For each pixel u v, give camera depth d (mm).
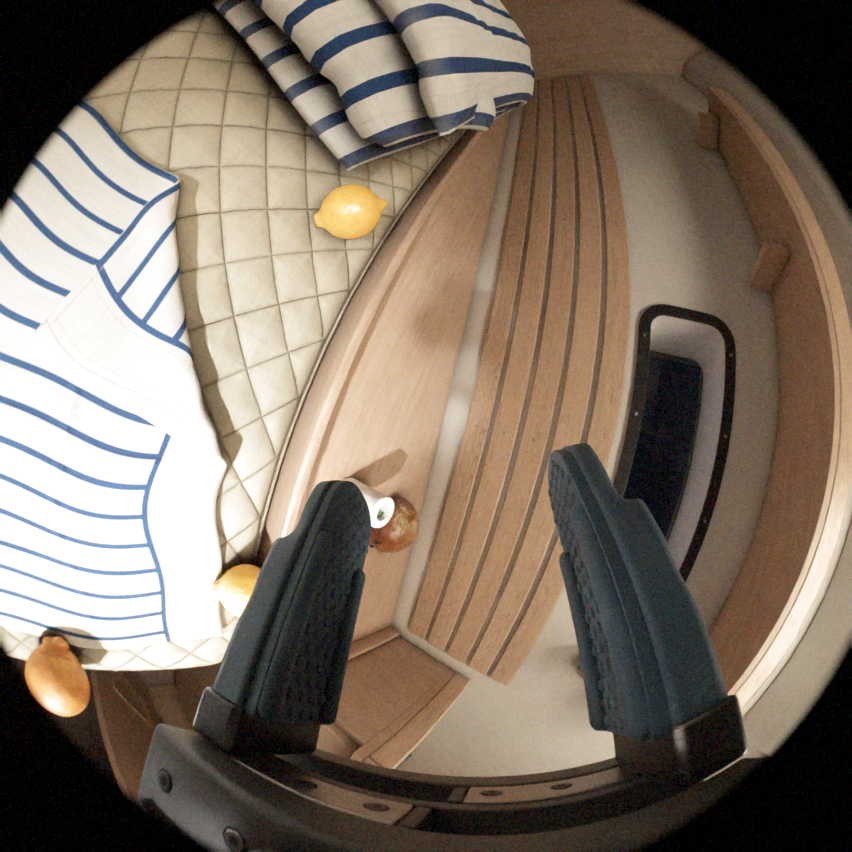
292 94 99
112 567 107
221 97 72
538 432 432
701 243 259
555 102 395
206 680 382
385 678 373
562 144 402
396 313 363
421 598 522
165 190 84
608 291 371
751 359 224
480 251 517
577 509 50
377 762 176
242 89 79
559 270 423
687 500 330
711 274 257
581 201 390
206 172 109
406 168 277
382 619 523
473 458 493
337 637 56
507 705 377
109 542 108
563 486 64
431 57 69
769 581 126
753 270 183
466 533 484
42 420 59
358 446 364
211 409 189
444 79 87
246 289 185
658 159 272
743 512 220
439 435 541
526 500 431
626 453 348
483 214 493
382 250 311
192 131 76
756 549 179
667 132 231
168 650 142
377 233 285
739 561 207
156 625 134
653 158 279
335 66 74
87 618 72
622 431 359
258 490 242
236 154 120
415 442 476
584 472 56
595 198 372
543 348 437
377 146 185
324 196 209
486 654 423
